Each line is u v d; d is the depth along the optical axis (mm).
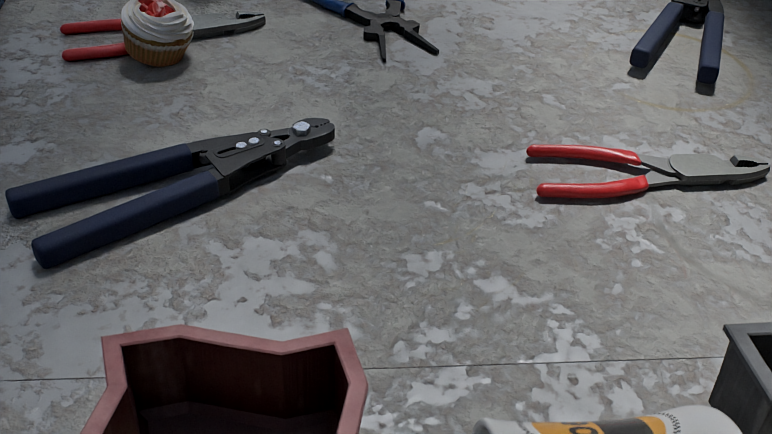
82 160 706
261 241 638
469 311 592
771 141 779
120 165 666
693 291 618
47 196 643
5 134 730
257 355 471
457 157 735
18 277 596
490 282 616
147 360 478
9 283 591
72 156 710
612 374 554
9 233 632
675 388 547
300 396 492
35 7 914
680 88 846
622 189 693
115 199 668
